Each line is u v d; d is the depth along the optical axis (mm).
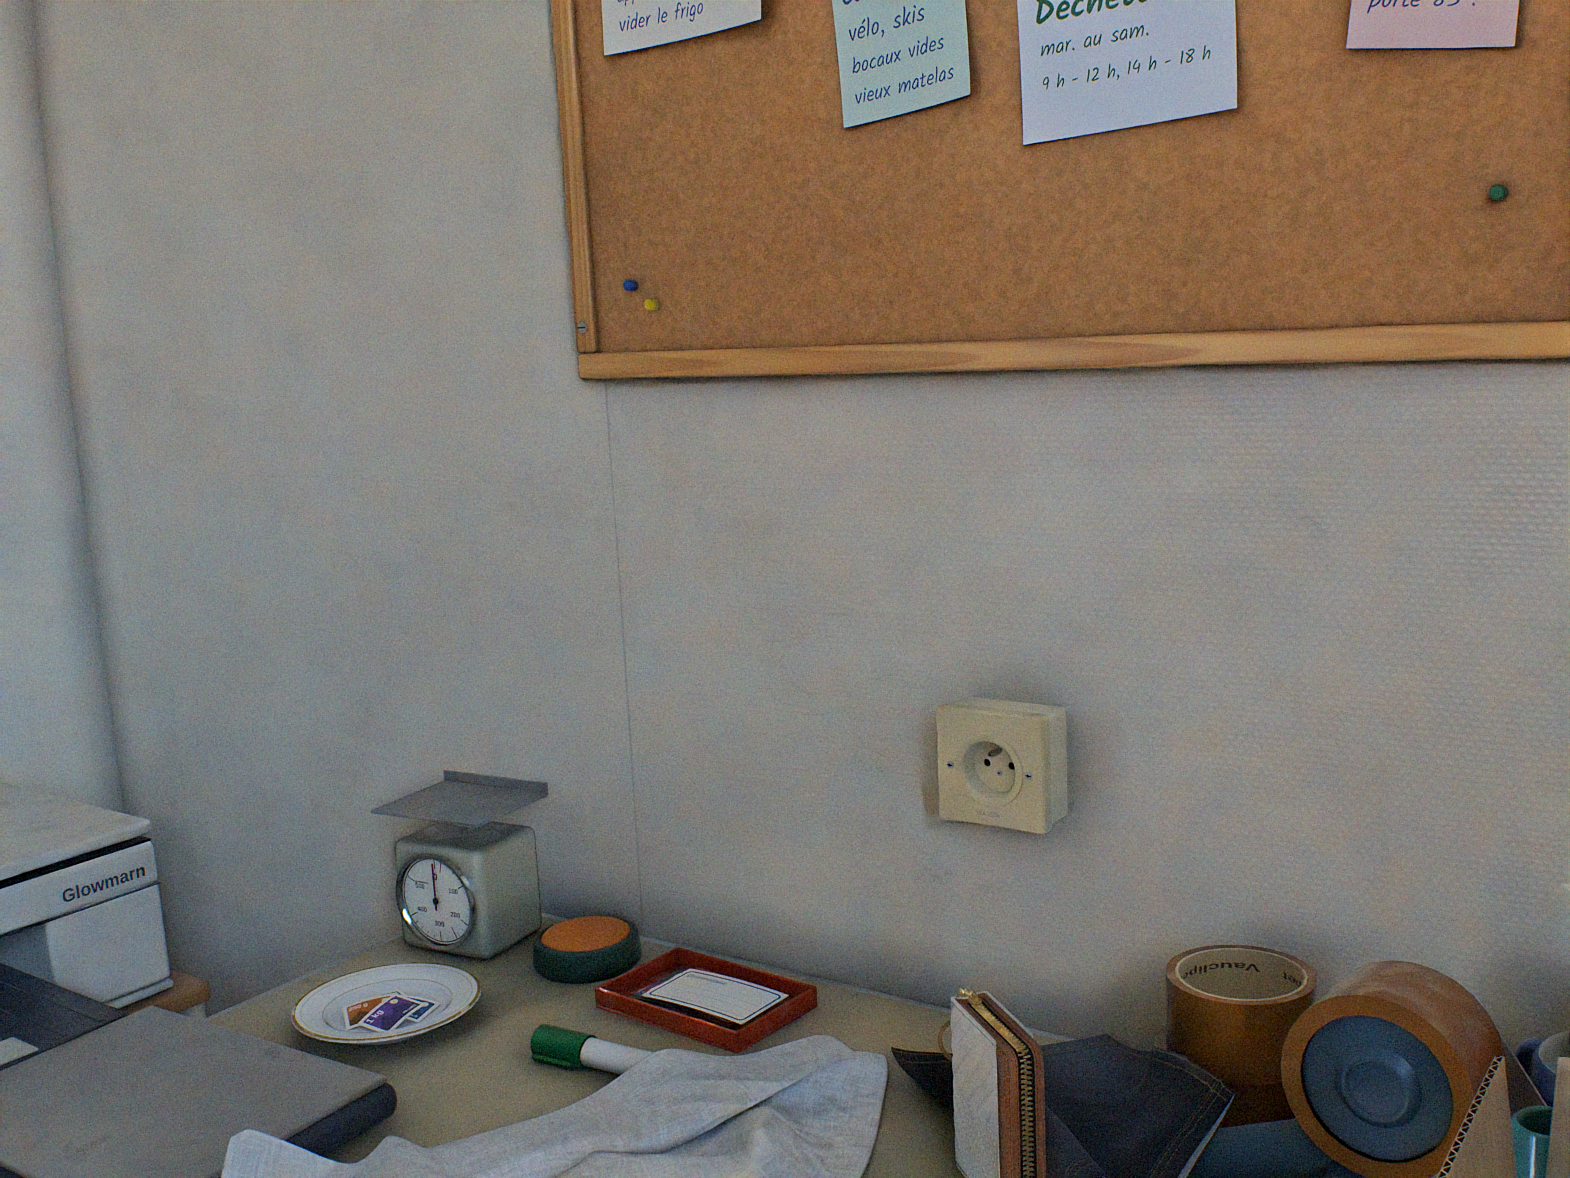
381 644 1465
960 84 1016
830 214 1095
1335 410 941
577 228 1217
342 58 1359
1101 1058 1046
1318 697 977
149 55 1508
